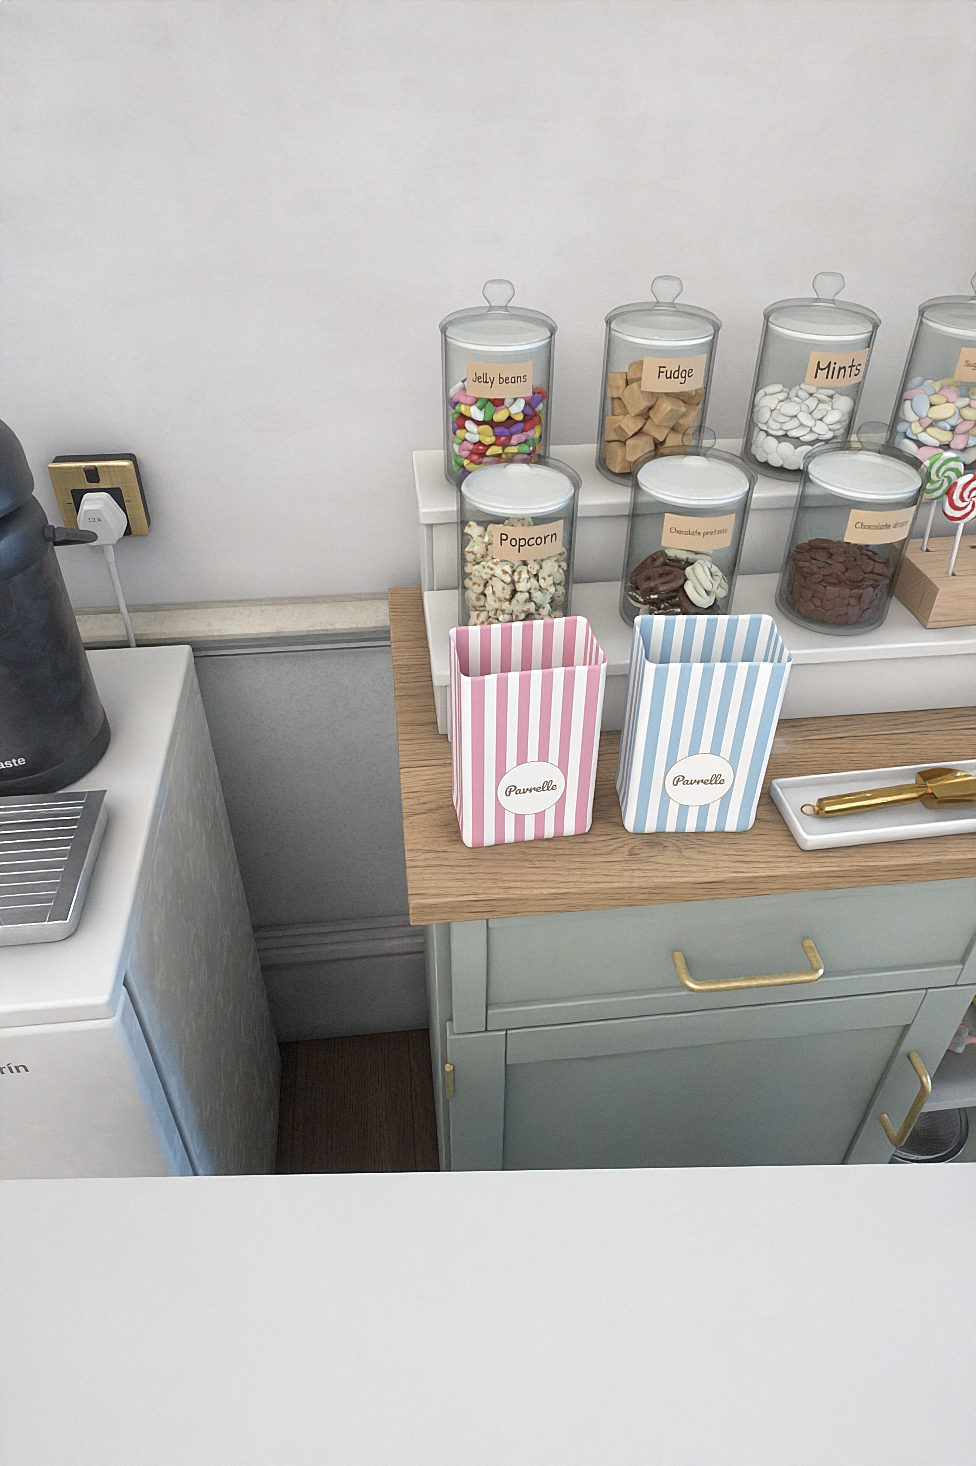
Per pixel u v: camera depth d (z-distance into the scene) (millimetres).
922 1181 575
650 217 947
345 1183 571
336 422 1035
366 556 1136
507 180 913
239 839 1389
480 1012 872
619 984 882
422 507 900
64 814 828
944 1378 494
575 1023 903
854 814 818
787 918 852
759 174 935
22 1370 493
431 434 1055
